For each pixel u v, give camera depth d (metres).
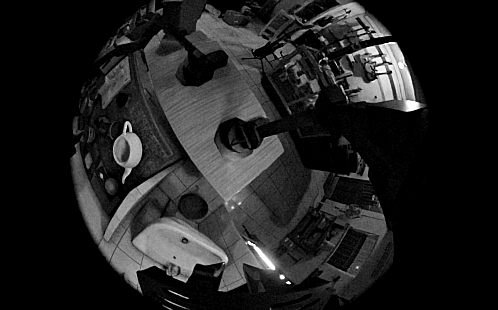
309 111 0.222
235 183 0.516
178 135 0.390
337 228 1.447
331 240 1.304
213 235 0.768
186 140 0.408
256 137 0.355
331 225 1.355
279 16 1.110
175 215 0.765
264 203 1.465
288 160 1.656
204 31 0.886
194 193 1.029
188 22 0.517
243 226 1.283
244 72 1.270
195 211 1.017
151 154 0.269
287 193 1.681
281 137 1.576
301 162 1.822
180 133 0.394
